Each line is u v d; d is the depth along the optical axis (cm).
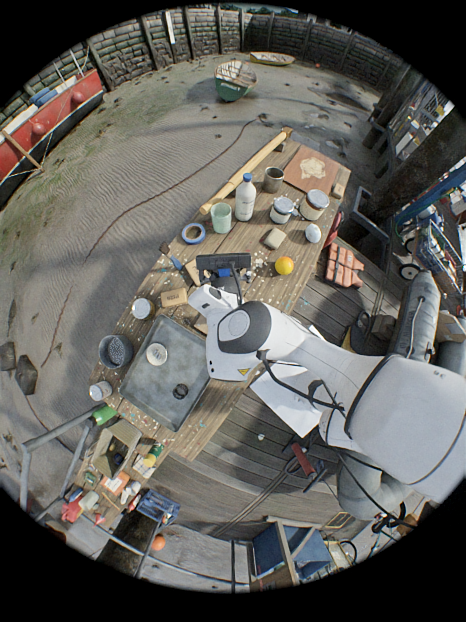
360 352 117.8
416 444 5.0
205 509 101.8
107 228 267.1
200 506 102.8
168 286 65.8
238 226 70.9
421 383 7.0
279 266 60.7
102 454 67.0
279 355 26.0
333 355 22.2
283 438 120.9
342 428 25.7
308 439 119.8
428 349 72.3
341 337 138.5
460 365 70.8
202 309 34.6
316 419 59.0
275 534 79.7
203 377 58.7
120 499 63.4
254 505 103.1
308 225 71.3
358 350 118.4
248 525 95.1
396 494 48.2
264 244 69.1
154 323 58.7
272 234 67.5
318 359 24.1
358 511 47.9
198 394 57.1
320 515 94.0
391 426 7.0
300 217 72.1
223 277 37.9
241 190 54.1
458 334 75.8
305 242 69.5
